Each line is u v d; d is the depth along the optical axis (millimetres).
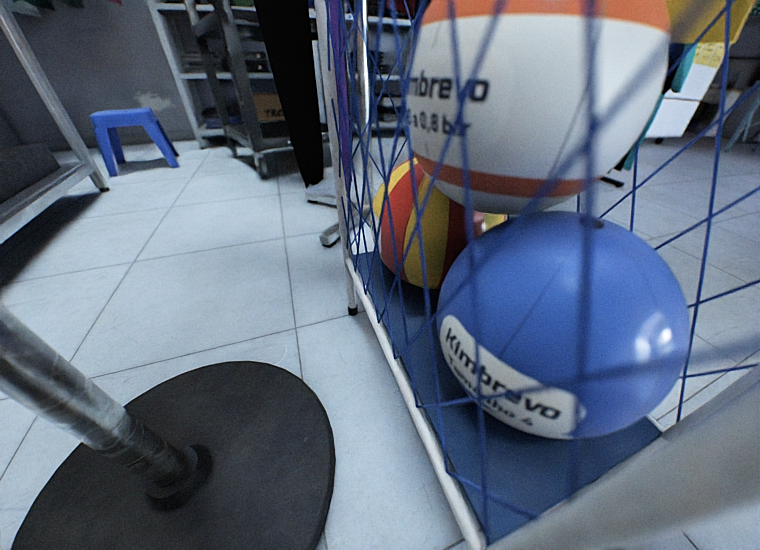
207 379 473
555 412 180
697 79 2346
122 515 313
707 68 2310
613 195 1387
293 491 348
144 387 481
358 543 327
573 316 164
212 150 1945
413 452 412
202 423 406
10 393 179
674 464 63
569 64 143
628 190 1467
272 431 405
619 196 1379
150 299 668
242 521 318
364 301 443
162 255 828
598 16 134
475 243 243
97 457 366
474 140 181
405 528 340
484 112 167
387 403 474
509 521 219
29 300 652
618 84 148
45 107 1791
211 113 1909
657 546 323
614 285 164
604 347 159
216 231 959
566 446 266
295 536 313
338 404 470
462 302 216
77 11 1599
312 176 718
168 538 299
